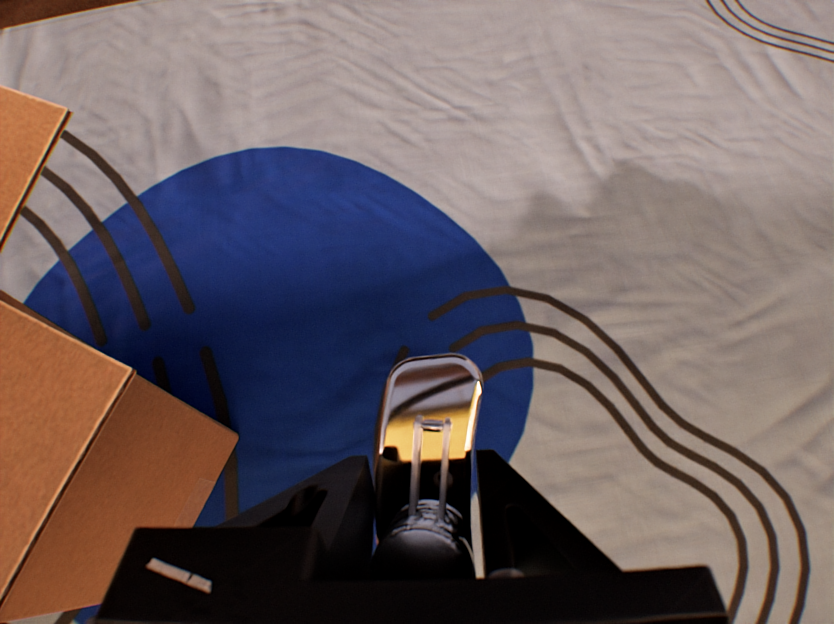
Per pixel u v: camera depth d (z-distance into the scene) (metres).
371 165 0.506
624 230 0.476
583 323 0.444
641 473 0.399
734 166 0.500
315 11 0.588
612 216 0.481
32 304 0.461
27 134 0.165
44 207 0.499
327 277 0.464
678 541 0.380
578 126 0.520
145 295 0.462
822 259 0.462
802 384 0.420
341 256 0.471
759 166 0.500
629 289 0.454
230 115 0.533
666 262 0.463
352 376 0.431
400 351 0.438
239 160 0.512
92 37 0.585
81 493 0.244
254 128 0.526
